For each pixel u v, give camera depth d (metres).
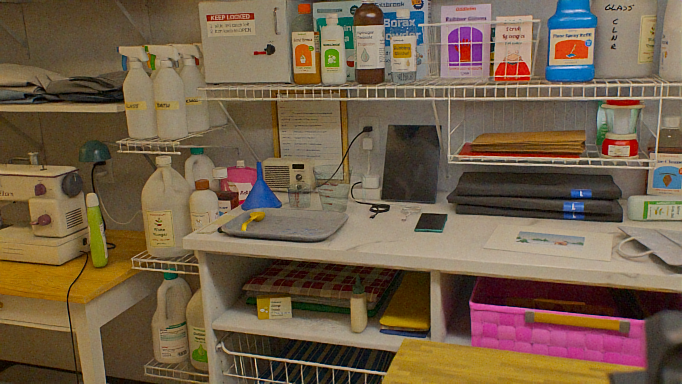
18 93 1.995
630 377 0.756
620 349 1.367
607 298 1.667
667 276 1.262
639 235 1.426
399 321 1.566
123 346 2.537
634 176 1.789
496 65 1.570
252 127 2.127
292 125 2.069
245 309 1.754
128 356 2.542
